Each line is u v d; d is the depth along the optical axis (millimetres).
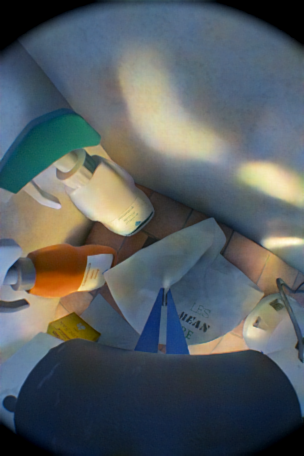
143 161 204
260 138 70
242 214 189
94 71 64
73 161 92
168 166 184
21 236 157
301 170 66
